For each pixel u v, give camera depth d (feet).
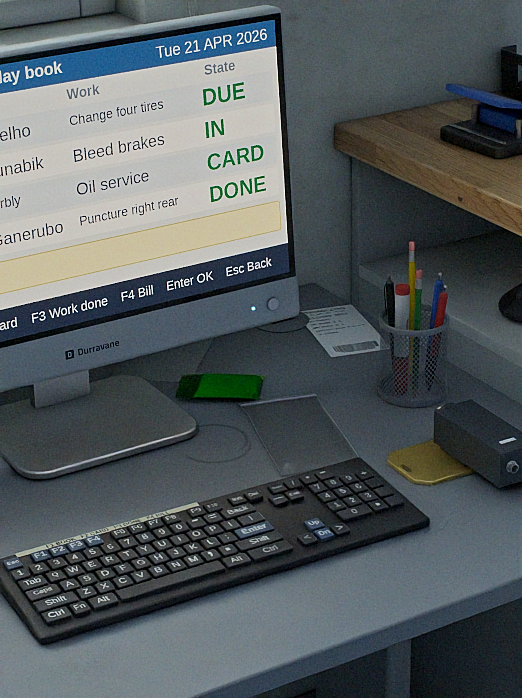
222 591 5.589
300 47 7.461
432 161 7.176
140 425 6.570
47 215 6.152
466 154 7.251
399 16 7.671
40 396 6.702
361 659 7.805
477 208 6.902
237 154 6.484
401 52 7.745
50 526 5.979
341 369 7.079
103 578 5.553
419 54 7.800
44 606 5.417
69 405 6.733
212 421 6.677
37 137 6.054
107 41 6.095
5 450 6.405
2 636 5.378
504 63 7.947
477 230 8.251
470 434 6.155
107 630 5.398
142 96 6.219
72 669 5.213
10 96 5.962
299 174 7.688
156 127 6.281
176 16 7.099
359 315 7.557
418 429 6.588
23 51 5.952
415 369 6.726
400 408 6.751
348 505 5.957
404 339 6.730
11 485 6.246
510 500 6.089
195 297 6.557
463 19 7.859
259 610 5.486
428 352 6.835
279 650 5.285
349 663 7.911
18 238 6.118
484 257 8.002
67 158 6.133
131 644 5.327
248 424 6.649
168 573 5.590
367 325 7.457
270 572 5.655
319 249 7.889
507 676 7.665
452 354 7.463
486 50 7.988
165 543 5.727
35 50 5.972
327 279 7.972
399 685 7.694
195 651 5.288
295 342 7.326
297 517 5.904
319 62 7.537
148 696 5.084
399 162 7.300
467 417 6.269
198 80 6.318
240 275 6.632
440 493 6.142
